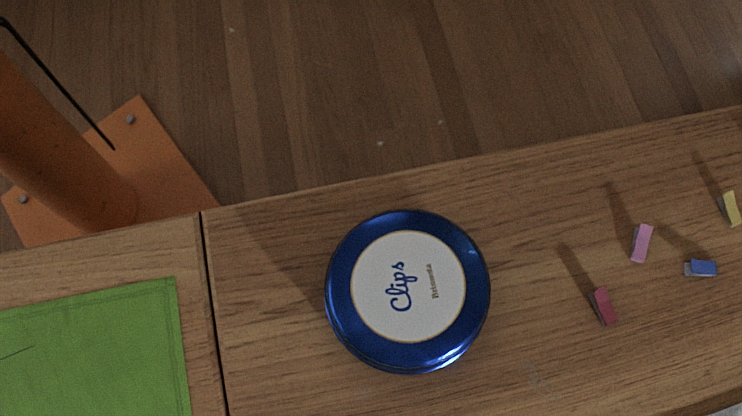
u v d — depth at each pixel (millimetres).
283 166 1308
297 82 1382
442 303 391
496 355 422
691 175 469
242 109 1360
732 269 439
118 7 1479
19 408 409
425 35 1423
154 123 1338
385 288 395
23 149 854
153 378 419
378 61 1398
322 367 422
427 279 397
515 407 409
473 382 416
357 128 1337
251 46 1421
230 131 1341
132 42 1436
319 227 459
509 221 458
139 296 440
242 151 1322
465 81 1376
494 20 1437
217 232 458
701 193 463
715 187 465
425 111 1350
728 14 1449
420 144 1321
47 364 422
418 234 408
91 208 1096
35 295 442
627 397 408
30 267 450
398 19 1441
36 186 951
